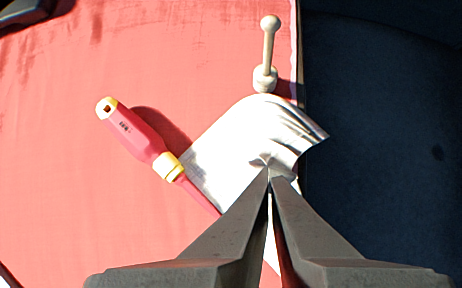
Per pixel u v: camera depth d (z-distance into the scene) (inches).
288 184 4.06
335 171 45.38
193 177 10.24
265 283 11.15
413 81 41.03
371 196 46.06
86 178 10.37
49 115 9.75
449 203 45.73
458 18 28.44
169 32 9.03
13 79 9.21
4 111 9.58
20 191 10.44
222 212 10.53
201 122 9.94
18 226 10.76
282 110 7.65
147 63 9.37
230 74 9.51
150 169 10.32
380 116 43.00
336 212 46.78
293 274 3.35
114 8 8.63
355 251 2.96
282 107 7.87
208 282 2.09
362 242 47.70
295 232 3.23
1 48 8.65
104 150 10.15
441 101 41.52
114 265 11.08
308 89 42.46
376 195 45.99
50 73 9.29
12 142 9.95
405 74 40.81
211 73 9.50
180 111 9.84
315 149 44.71
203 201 10.13
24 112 9.66
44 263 11.10
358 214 46.75
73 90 9.54
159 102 9.76
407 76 40.88
